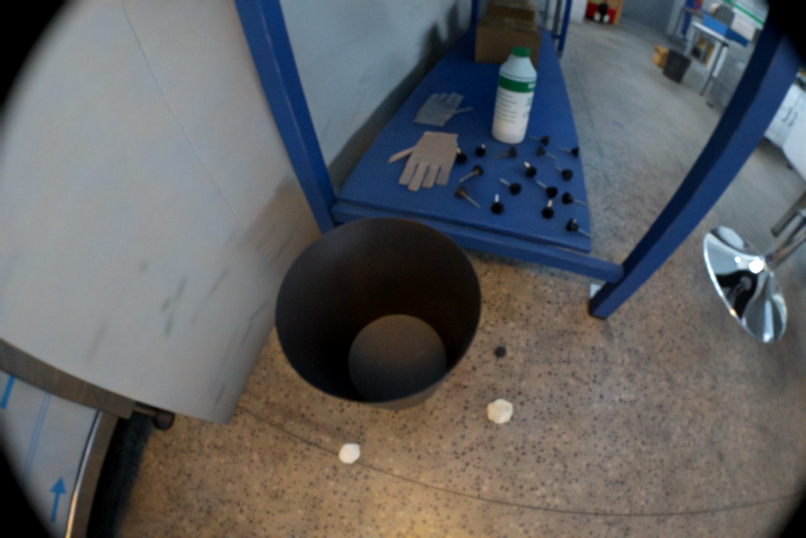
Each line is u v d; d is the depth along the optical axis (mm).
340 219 623
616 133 1055
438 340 613
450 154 658
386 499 452
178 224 347
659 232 381
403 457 494
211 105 334
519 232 531
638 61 1880
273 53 314
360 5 571
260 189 502
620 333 593
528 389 549
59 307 184
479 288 358
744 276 594
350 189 613
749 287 575
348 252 465
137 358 305
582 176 616
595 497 417
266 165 498
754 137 184
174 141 298
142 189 274
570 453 472
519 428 510
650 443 454
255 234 522
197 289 409
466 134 711
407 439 512
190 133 319
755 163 1051
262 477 468
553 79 953
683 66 1514
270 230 563
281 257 622
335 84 618
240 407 546
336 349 542
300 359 365
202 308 426
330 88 605
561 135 713
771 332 512
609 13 2966
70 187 176
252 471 474
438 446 503
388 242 467
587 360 569
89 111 167
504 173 622
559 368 566
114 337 265
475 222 547
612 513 392
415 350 604
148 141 260
